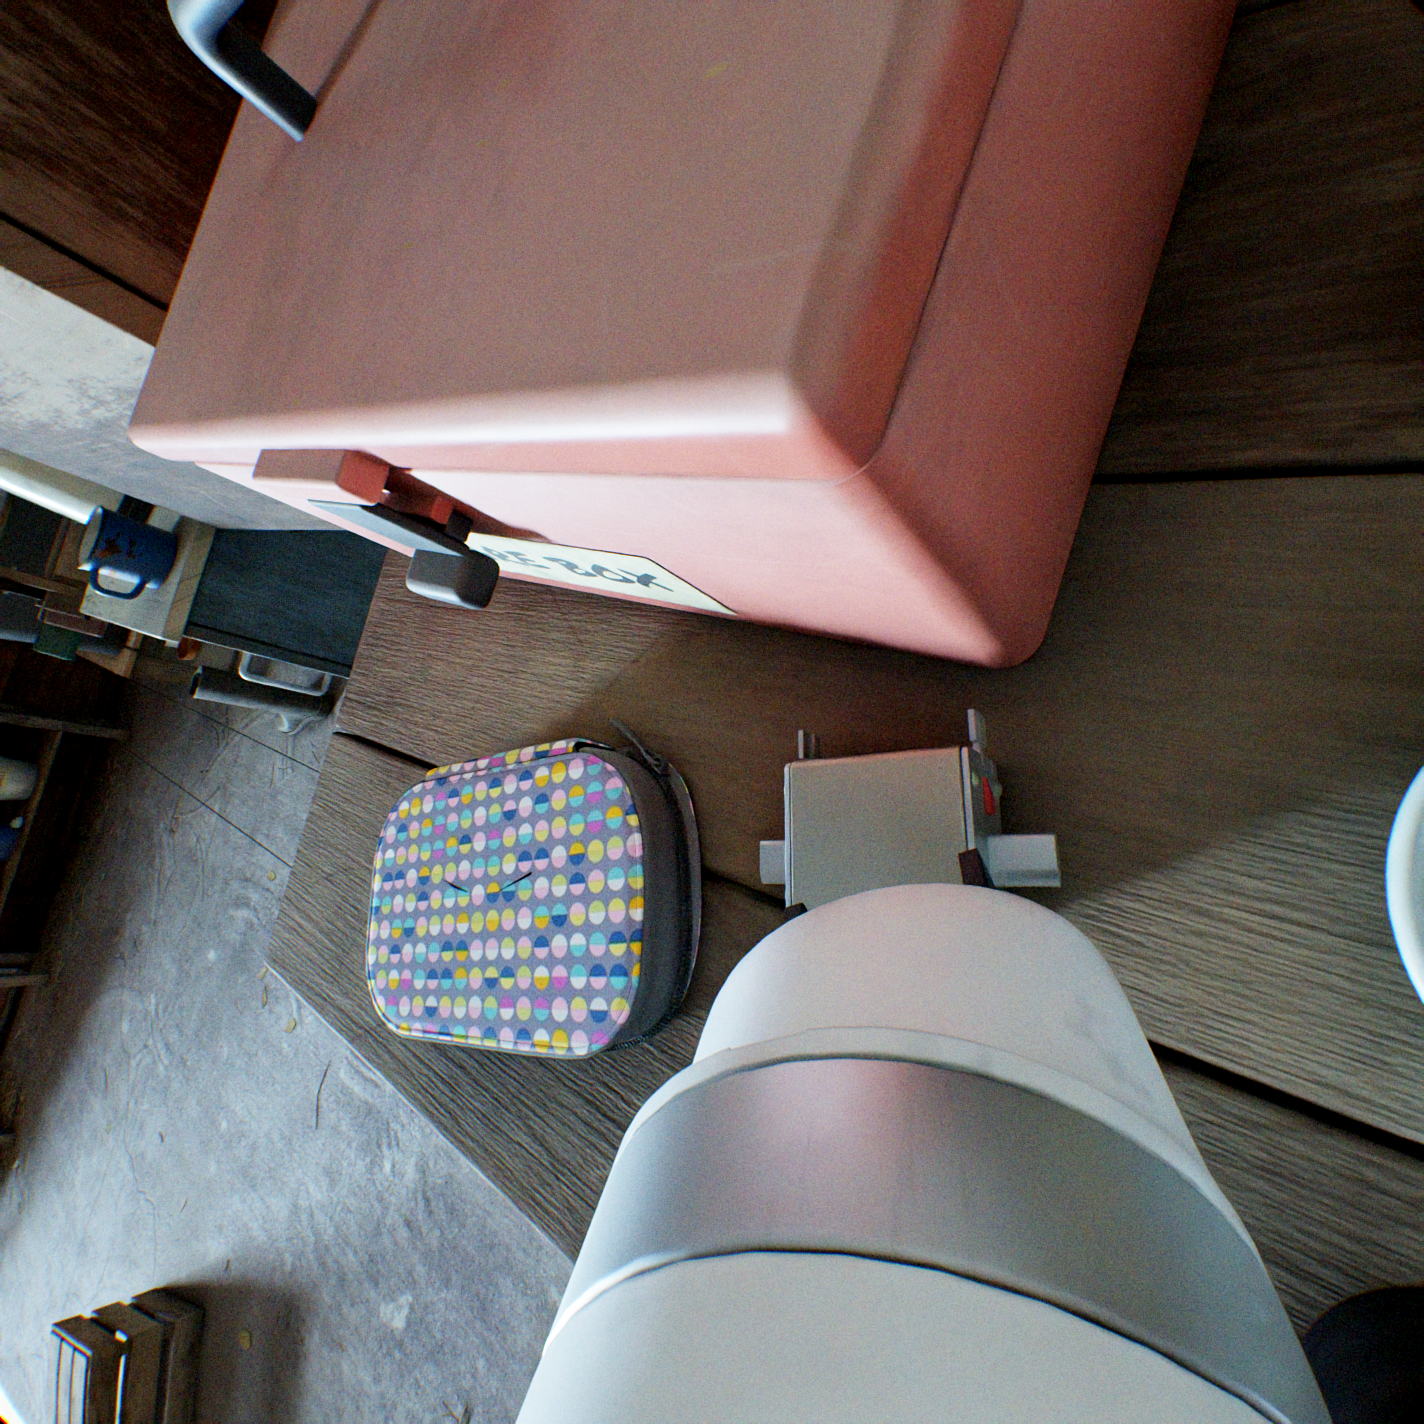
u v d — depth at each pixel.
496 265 0.134
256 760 2.474
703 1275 0.058
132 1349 1.779
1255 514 0.171
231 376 0.217
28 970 3.434
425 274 0.151
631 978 0.213
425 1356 1.421
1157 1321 0.053
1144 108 0.153
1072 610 0.190
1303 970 0.148
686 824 0.242
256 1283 1.806
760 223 0.094
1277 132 0.187
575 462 0.126
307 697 2.175
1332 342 0.170
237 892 2.341
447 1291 1.424
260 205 0.239
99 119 0.320
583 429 0.112
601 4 0.132
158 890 2.731
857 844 0.181
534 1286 1.304
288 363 0.189
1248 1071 0.150
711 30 0.110
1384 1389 0.103
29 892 3.443
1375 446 0.161
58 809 3.506
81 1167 2.583
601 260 0.113
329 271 0.186
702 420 0.096
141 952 2.695
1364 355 0.166
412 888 0.285
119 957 2.811
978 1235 0.056
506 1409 1.281
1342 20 0.183
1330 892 0.149
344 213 0.189
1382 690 0.151
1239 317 0.183
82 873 3.288
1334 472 0.168
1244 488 0.173
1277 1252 0.142
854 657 0.225
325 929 0.370
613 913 0.222
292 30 0.266
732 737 0.246
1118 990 0.105
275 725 2.445
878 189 0.086
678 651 0.269
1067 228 0.135
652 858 0.222
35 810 3.115
